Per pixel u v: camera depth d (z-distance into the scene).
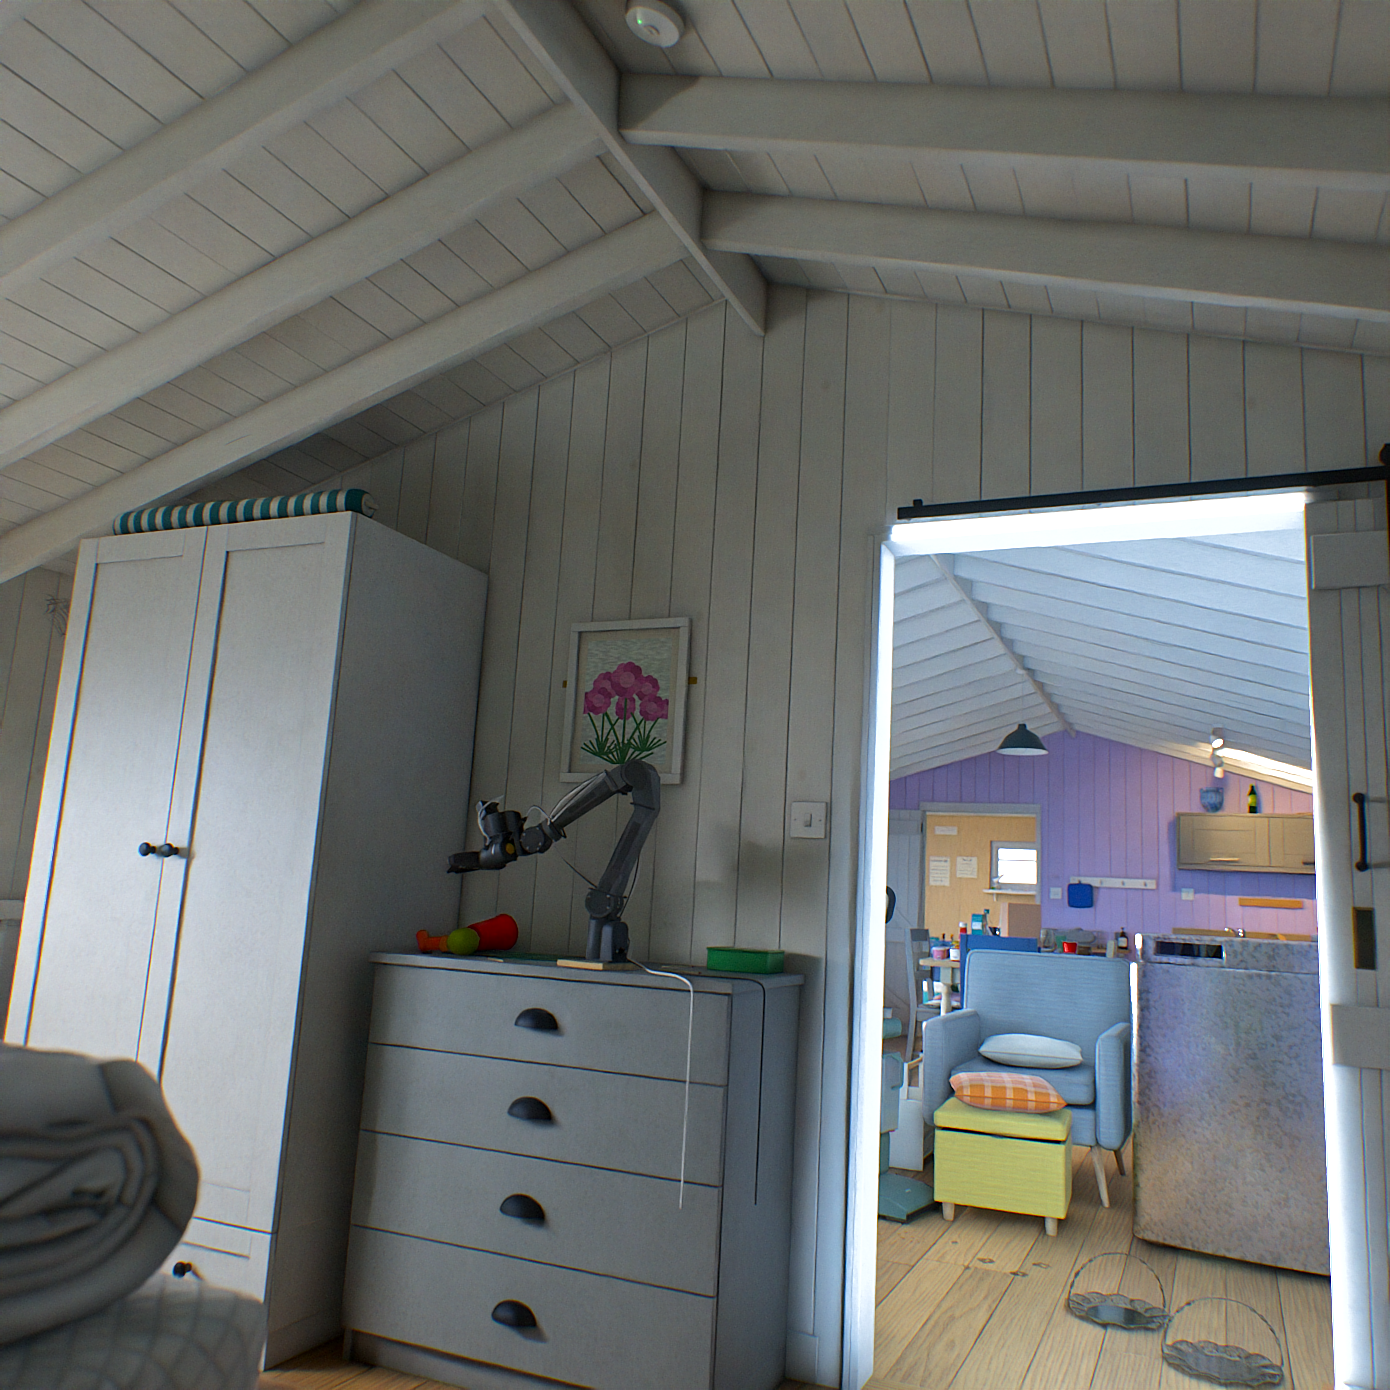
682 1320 2.190
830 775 2.727
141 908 2.747
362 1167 2.530
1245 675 5.336
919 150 2.012
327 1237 2.585
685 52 2.161
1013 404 2.713
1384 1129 2.139
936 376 2.803
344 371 3.003
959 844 12.086
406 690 2.878
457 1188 2.429
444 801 3.009
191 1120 2.583
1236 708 6.105
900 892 9.683
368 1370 2.437
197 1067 2.604
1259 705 6.027
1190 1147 3.597
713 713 2.877
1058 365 2.688
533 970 2.437
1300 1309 3.160
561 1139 2.355
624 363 3.174
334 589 2.688
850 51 2.003
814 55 2.047
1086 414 2.640
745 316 2.920
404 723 2.868
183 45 2.048
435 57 2.181
